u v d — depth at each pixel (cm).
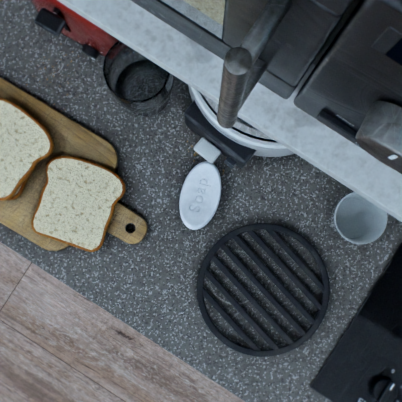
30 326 193.2
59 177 100.4
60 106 103.7
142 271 102.9
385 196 52.4
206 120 92.7
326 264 102.9
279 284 101.0
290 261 102.9
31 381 192.7
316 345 102.5
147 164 103.4
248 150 92.6
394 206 52.4
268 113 52.6
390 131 36.4
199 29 47.0
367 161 52.5
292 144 52.5
